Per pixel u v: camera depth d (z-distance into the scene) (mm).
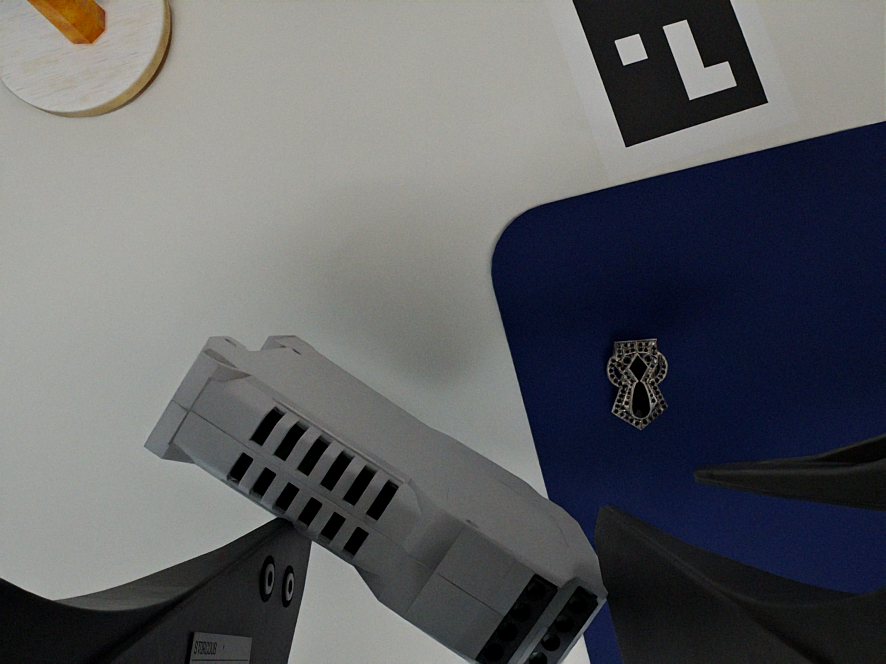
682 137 294
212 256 288
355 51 291
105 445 287
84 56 269
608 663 288
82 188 287
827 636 63
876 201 292
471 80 292
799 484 133
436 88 291
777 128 295
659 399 283
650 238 289
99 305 287
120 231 287
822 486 129
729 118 295
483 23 292
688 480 289
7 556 285
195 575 98
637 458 289
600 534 150
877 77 297
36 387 286
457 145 292
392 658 290
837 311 291
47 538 286
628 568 127
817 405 291
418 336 291
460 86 292
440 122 291
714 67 295
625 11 294
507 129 292
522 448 292
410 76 291
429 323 291
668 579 106
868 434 292
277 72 290
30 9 268
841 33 297
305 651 289
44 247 286
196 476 288
